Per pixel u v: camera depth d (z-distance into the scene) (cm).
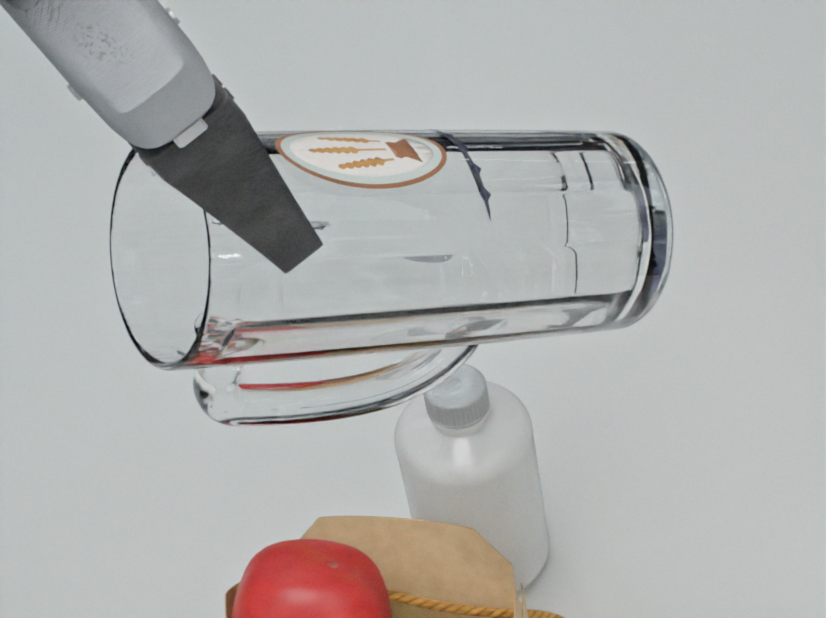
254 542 112.1
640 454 112.7
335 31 137.7
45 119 135.7
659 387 115.5
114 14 61.5
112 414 119.0
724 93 129.6
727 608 105.9
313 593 87.7
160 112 61.8
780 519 108.9
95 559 112.6
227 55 137.5
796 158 125.3
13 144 134.5
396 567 95.8
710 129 127.7
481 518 102.1
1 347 123.3
